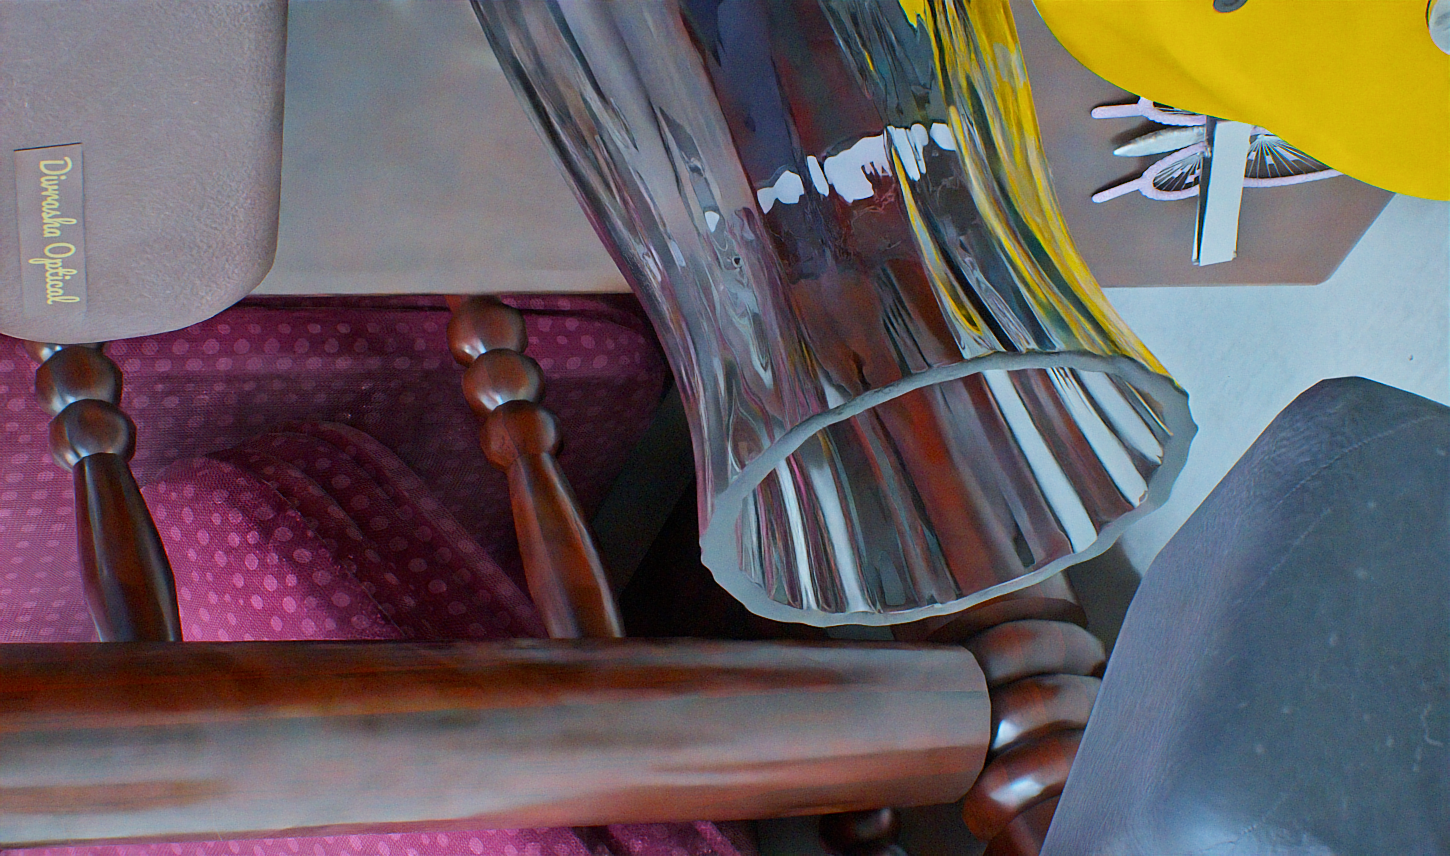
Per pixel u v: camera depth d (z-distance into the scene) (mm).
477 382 944
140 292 622
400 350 1008
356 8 650
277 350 993
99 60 566
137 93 575
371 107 676
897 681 893
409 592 943
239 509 943
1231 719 127
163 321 631
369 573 940
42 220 597
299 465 965
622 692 860
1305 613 129
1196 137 753
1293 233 804
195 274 622
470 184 705
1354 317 874
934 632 931
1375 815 125
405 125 683
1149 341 962
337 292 725
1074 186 764
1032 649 919
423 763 838
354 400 1014
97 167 589
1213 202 767
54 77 566
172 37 566
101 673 812
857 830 1012
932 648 910
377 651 845
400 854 934
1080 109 739
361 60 663
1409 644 129
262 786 824
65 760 801
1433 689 128
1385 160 640
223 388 993
